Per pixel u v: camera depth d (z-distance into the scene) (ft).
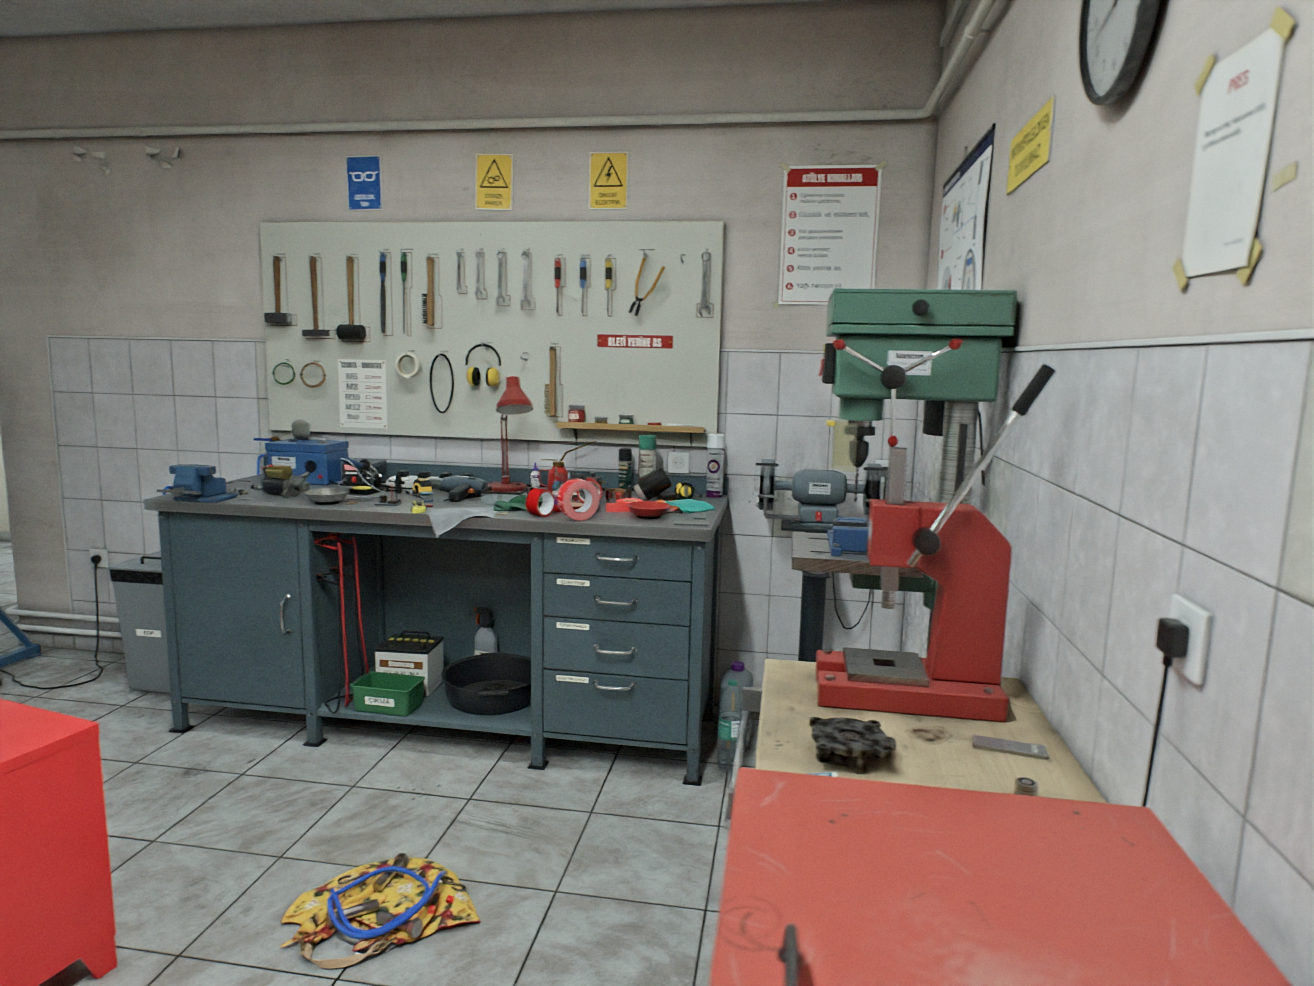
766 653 11.102
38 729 5.901
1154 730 3.265
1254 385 2.846
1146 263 3.769
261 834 8.068
